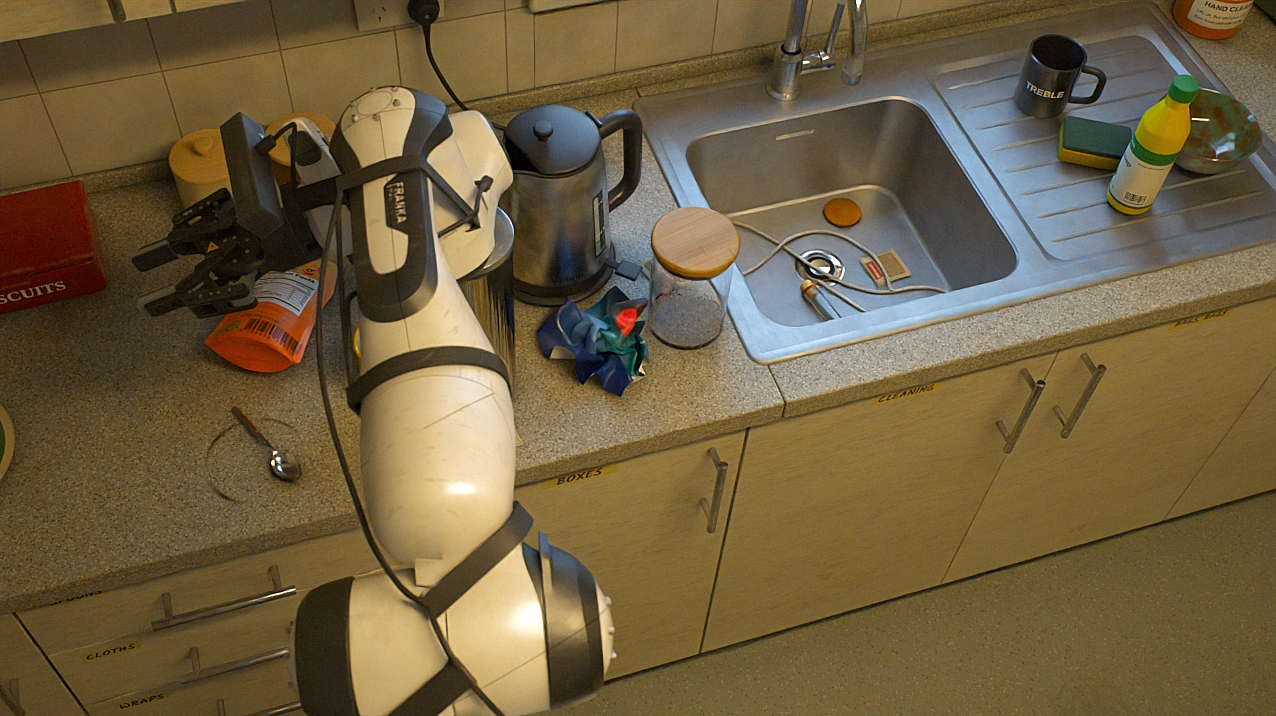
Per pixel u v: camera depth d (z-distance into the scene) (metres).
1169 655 2.450
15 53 1.634
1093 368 1.833
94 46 1.660
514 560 0.904
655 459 1.718
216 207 1.258
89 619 1.604
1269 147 1.953
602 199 1.651
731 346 1.711
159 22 1.661
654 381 1.675
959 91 2.015
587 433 1.626
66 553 1.508
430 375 0.936
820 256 2.032
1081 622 2.484
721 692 2.381
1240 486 2.453
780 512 1.952
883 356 1.709
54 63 1.661
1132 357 1.906
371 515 0.897
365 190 1.034
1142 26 2.108
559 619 0.888
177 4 1.294
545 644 0.885
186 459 1.586
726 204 2.058
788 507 1.947
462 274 1.150
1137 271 1.803
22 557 1.504
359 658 0.876
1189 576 2.548
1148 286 1.793
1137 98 2.018
